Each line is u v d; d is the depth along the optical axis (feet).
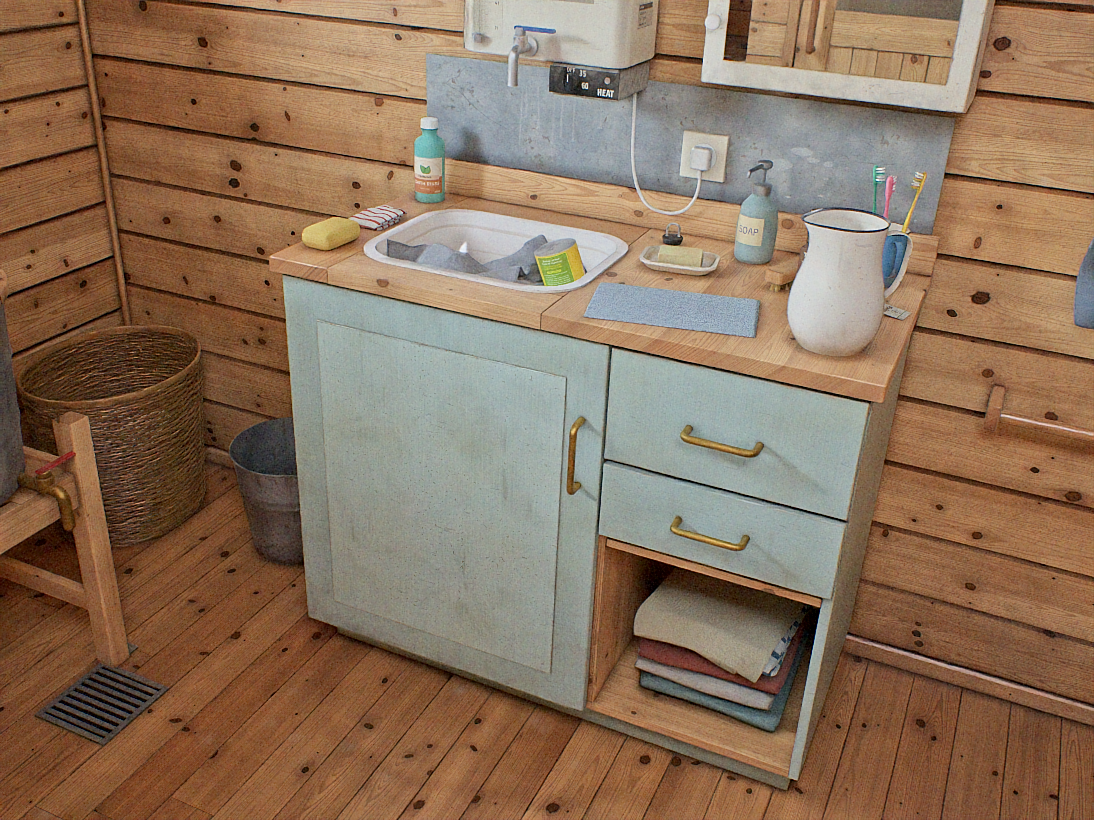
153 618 7.491
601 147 6.692
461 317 5.656
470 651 6.630
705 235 6.605
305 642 7.332
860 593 7.273
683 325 5.321
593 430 5.595
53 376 8.369
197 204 8.334
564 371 5.524
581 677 6.330
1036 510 6.534
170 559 8.113
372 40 7.132
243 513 8.712
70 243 8.438
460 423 5.935
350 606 6.921
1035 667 6.954
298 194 7.892
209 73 7.809
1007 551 6.716
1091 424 6.195
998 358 6.264
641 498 5.641
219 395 9.079
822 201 6.258
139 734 6.514
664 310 5.464
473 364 5.738
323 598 6.999
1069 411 6.217
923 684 7.215
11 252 7.955
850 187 6.160
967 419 6.486
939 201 6.052
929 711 6.984
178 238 8.558
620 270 6.021
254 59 7.579
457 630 6.594
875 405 5.122
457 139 7.089
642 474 5.581
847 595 6.385
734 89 6.276
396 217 6.595
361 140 7.479
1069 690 6.919
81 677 6.935
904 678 7.261
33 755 6.331
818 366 4.967
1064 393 6.188
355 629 6.990
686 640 6.202
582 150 6.753
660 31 6.319
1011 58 5.618
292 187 7.889
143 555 8.144
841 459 5.077
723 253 6.362
